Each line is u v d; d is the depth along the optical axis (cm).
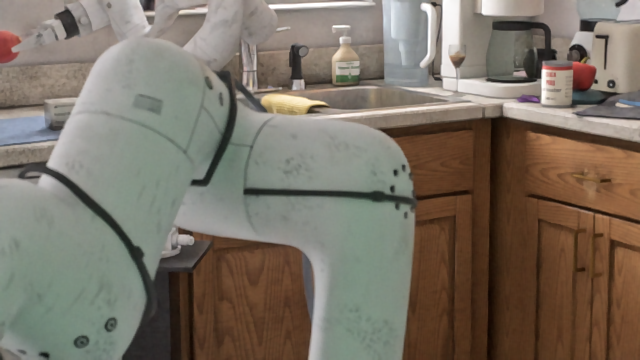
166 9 287.8
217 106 80.8
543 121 334.6
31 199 71.1
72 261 71.1
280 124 83.2
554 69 335.2
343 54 380.9
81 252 71.7
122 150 75.4
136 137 75.8
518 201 352.9
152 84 77.2
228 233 85.6
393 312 80.5
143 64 77.6
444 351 353.8
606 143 323.1
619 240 319.6
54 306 70.8
